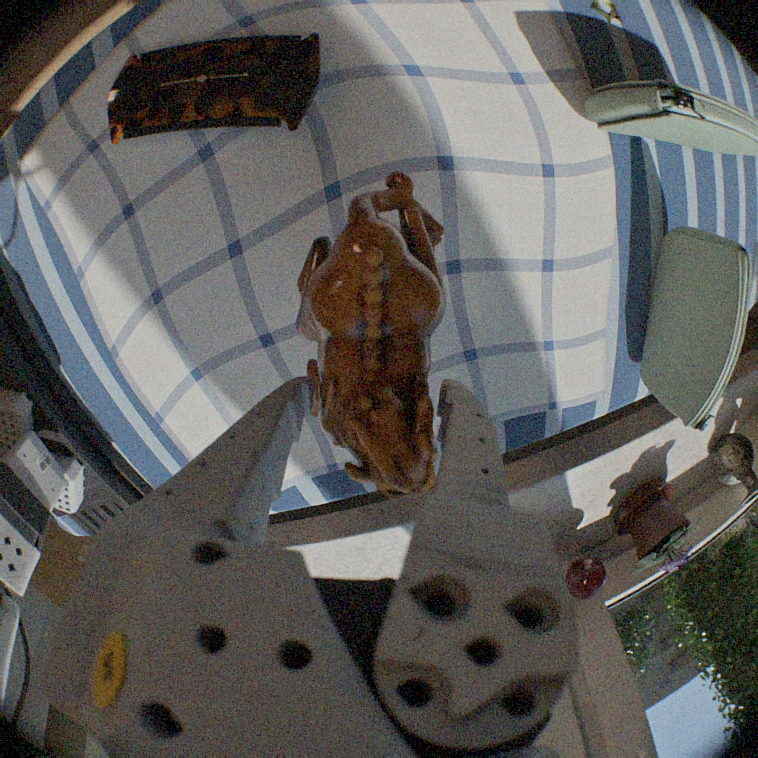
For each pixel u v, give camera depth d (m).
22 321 0.128
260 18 0.072
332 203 0.129
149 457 0.201
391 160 0.120
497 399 0.194
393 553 0.339
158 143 0.100
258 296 0.149
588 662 0.267
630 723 0.162
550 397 0.197
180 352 0.161
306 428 0.195
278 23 0.076
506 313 0.164
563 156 0.117
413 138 0.115
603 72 0.086
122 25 0.052
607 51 0.077
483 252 0.146
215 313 0.151
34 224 0.102
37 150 0.077
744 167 0.096
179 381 0.170
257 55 0.080
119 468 0.192
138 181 0.108
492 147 0.117
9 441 0.120
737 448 0.274
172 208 0.120
